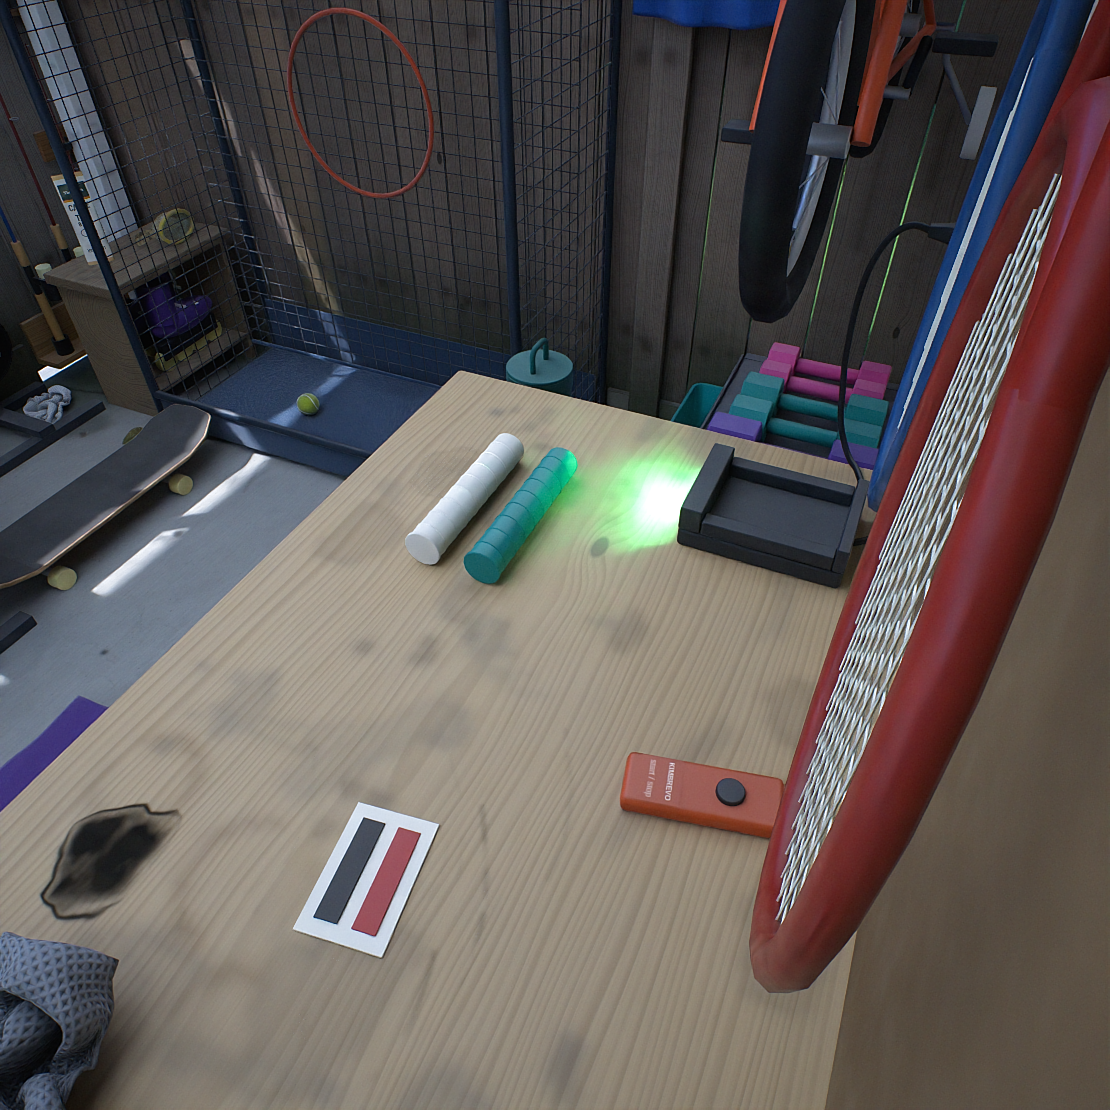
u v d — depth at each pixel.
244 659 0.657
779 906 0.355
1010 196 0.275
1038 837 0.196
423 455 0.859
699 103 1.798
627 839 0.545
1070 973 0.157
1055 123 0.221
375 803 0.564
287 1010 0.469
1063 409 0.154
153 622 1.896
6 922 0.505
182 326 2.405
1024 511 0.154
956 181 1.690
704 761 0.588
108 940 0.497
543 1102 0.436
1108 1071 0.133
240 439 2.348
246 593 0.711
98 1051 0.431
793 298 0.971
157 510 2.190
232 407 2.490
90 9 2.292
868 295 1.911
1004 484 0.156
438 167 2.158
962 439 0.258
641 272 2.064
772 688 0.636
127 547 2.083
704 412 2.254
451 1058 0.451
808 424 1.394
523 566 0.736
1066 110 0.203
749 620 0.688
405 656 0.660
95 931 0.501
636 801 0.549
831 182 1.038
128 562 2.043
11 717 1.702
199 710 0.621
